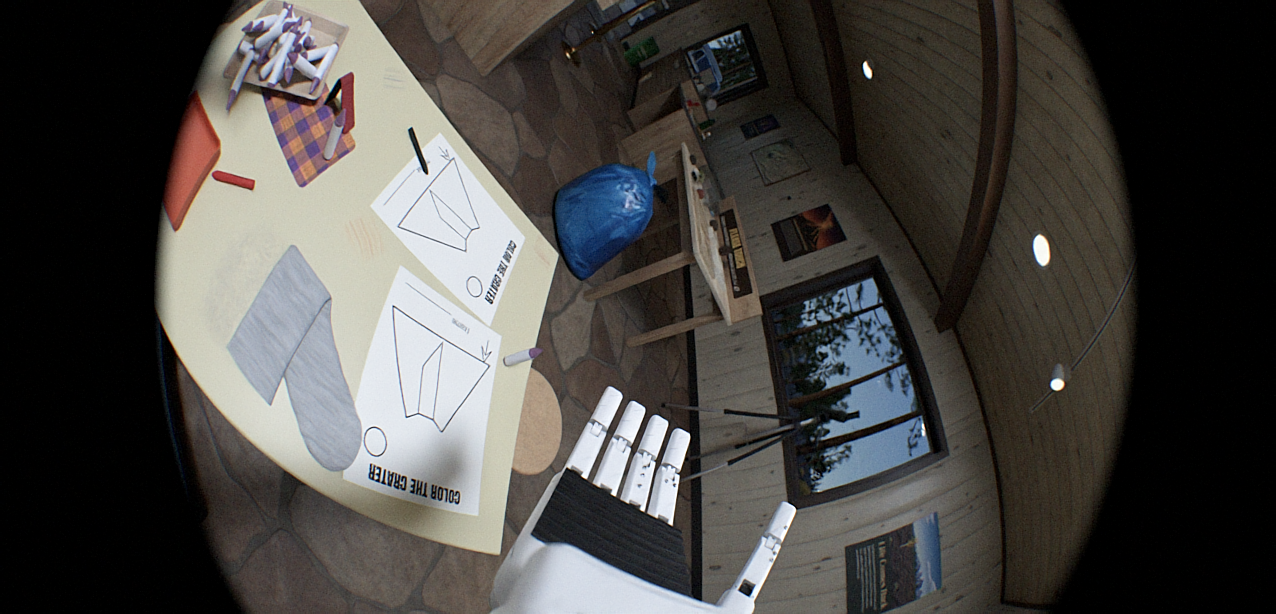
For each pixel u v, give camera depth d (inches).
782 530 6.37
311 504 13.11
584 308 69.77
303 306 7.77
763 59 178.65
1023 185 26.40
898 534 54.24
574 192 62.99
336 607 9.42
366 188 12.28
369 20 10.80
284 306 6.77
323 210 9.53
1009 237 36.14
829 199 131.21
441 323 15.97
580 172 83.33
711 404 111.08
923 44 43.55
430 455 12.92
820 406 78.00
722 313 70.81
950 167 55.84
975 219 43.81
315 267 8.98
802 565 65.81
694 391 117.33
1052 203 17.68
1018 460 31.01
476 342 18.12
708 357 122.45
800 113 179.55
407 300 14.07
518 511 38.41
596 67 118.42
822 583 59.29
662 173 131.58
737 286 77.91
